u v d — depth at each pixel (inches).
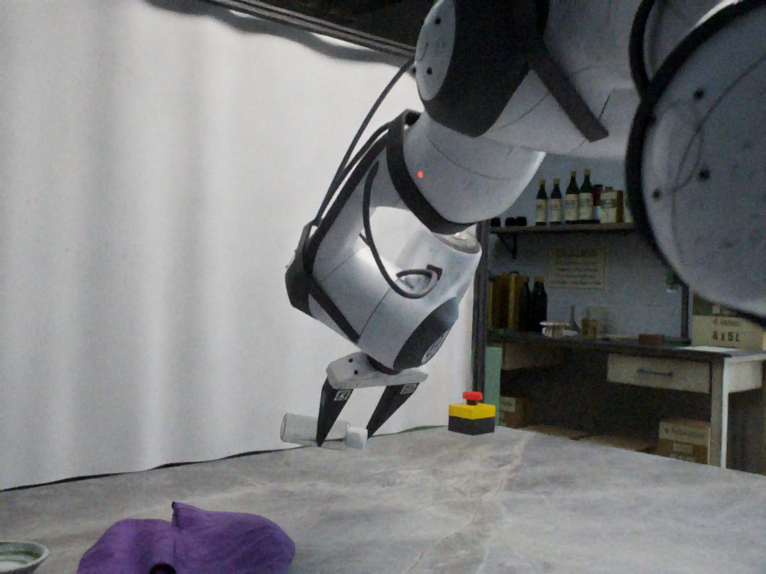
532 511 44.50
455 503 45.66
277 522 41.25
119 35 49.78
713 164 9.25
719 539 40.48
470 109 20.92
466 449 60.29
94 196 49.43
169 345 53.13
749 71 9.01
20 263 46.35
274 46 57.43
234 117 55.79
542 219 185.16
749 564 36.95
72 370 48.97
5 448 46.00
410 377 42.41
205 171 53.80
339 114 62.24
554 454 59.40
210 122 53.96
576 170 186.74
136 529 36.52
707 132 9.31
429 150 27.49
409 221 67.27
